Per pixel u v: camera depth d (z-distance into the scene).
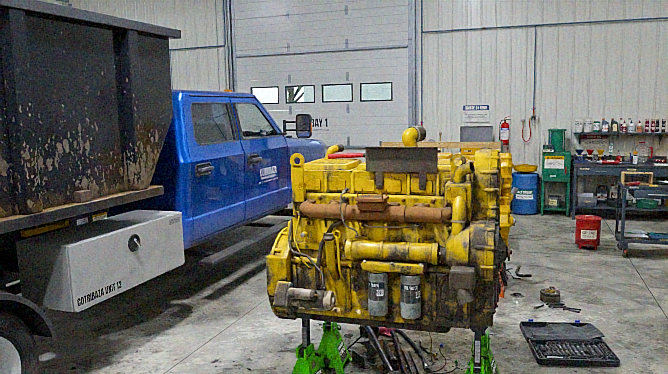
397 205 3.144
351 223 3.304
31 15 3.160
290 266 3.397
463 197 2.999
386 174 3.270
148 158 4.200
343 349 3.942
